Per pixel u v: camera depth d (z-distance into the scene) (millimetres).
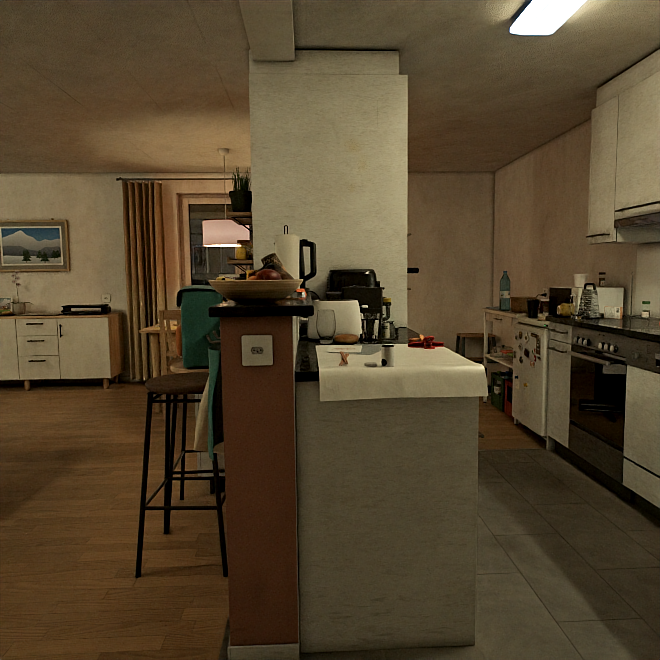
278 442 1555
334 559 1633
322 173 2742
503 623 1788
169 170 5718
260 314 1473
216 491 2084
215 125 4042
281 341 1528
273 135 2713
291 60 2669
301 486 1606
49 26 2426
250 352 1518
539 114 3861
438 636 1673
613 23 2463
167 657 1647
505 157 5277
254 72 2684
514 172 5445
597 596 1931
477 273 6112
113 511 2683
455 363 1665
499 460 3349
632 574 2069
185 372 2436
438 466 1621
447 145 4757
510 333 5622
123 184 5602
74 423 4324
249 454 1554
